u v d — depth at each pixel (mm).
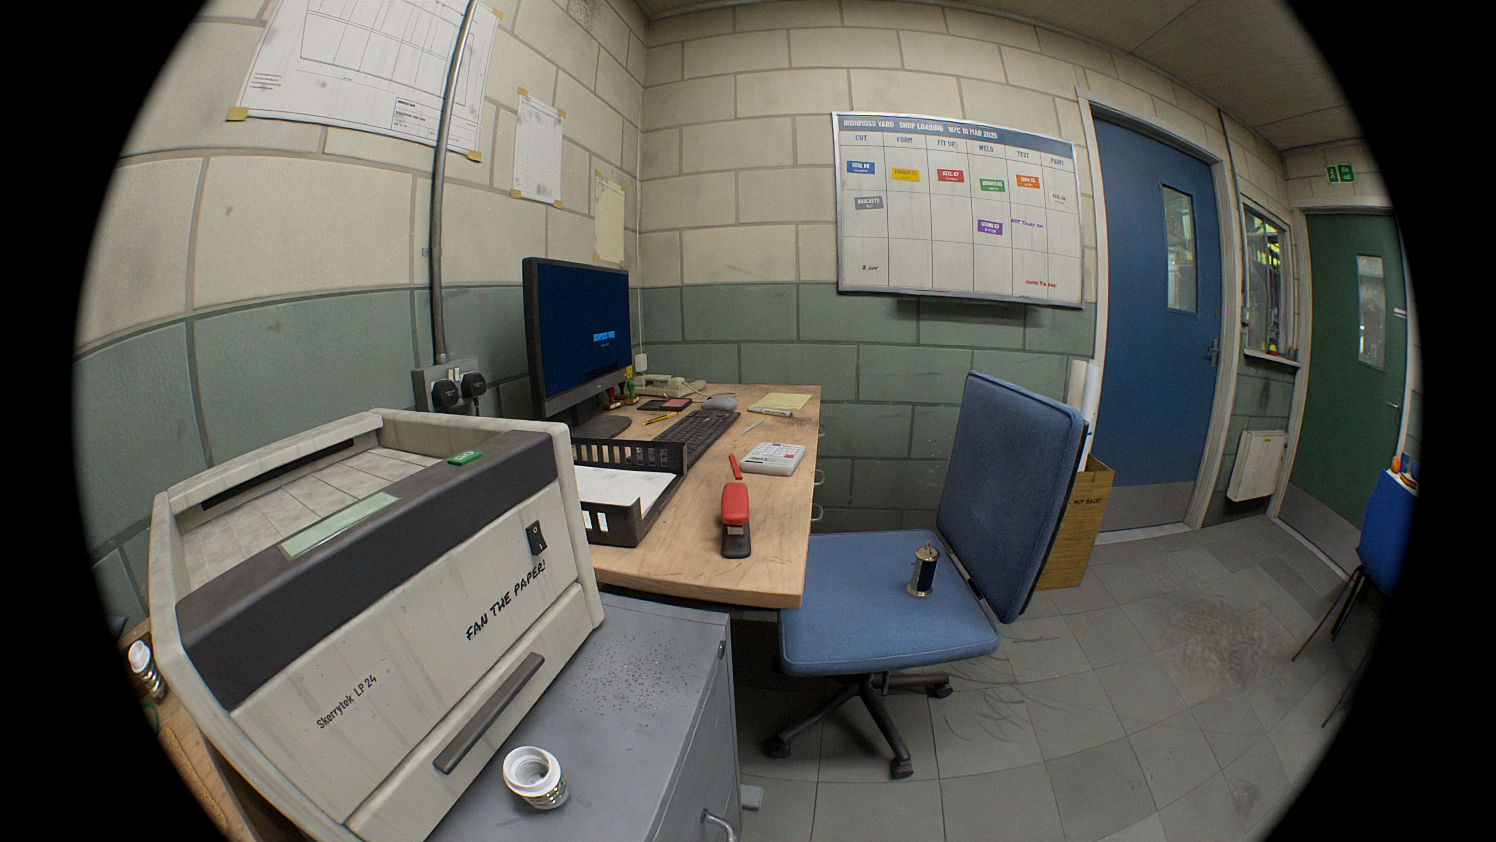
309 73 222
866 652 643
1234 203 892
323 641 113
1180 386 1315
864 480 1641
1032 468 622
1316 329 695
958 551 864
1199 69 610
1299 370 875
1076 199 1185
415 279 593
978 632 646
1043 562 605
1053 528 573
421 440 386
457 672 204
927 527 1638
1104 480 1144
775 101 1343
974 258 1345
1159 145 1049
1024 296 1297
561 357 832
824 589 820
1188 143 919
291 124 240
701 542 536
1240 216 893
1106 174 1192
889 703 938
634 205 1477
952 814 552
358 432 363
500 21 587
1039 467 603
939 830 519
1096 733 616
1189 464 1373
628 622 417
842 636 680
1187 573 1068
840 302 1496
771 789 703
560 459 345
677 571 471
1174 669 670
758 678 1076
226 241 198
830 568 909
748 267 1527
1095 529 1189
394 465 352
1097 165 1116
